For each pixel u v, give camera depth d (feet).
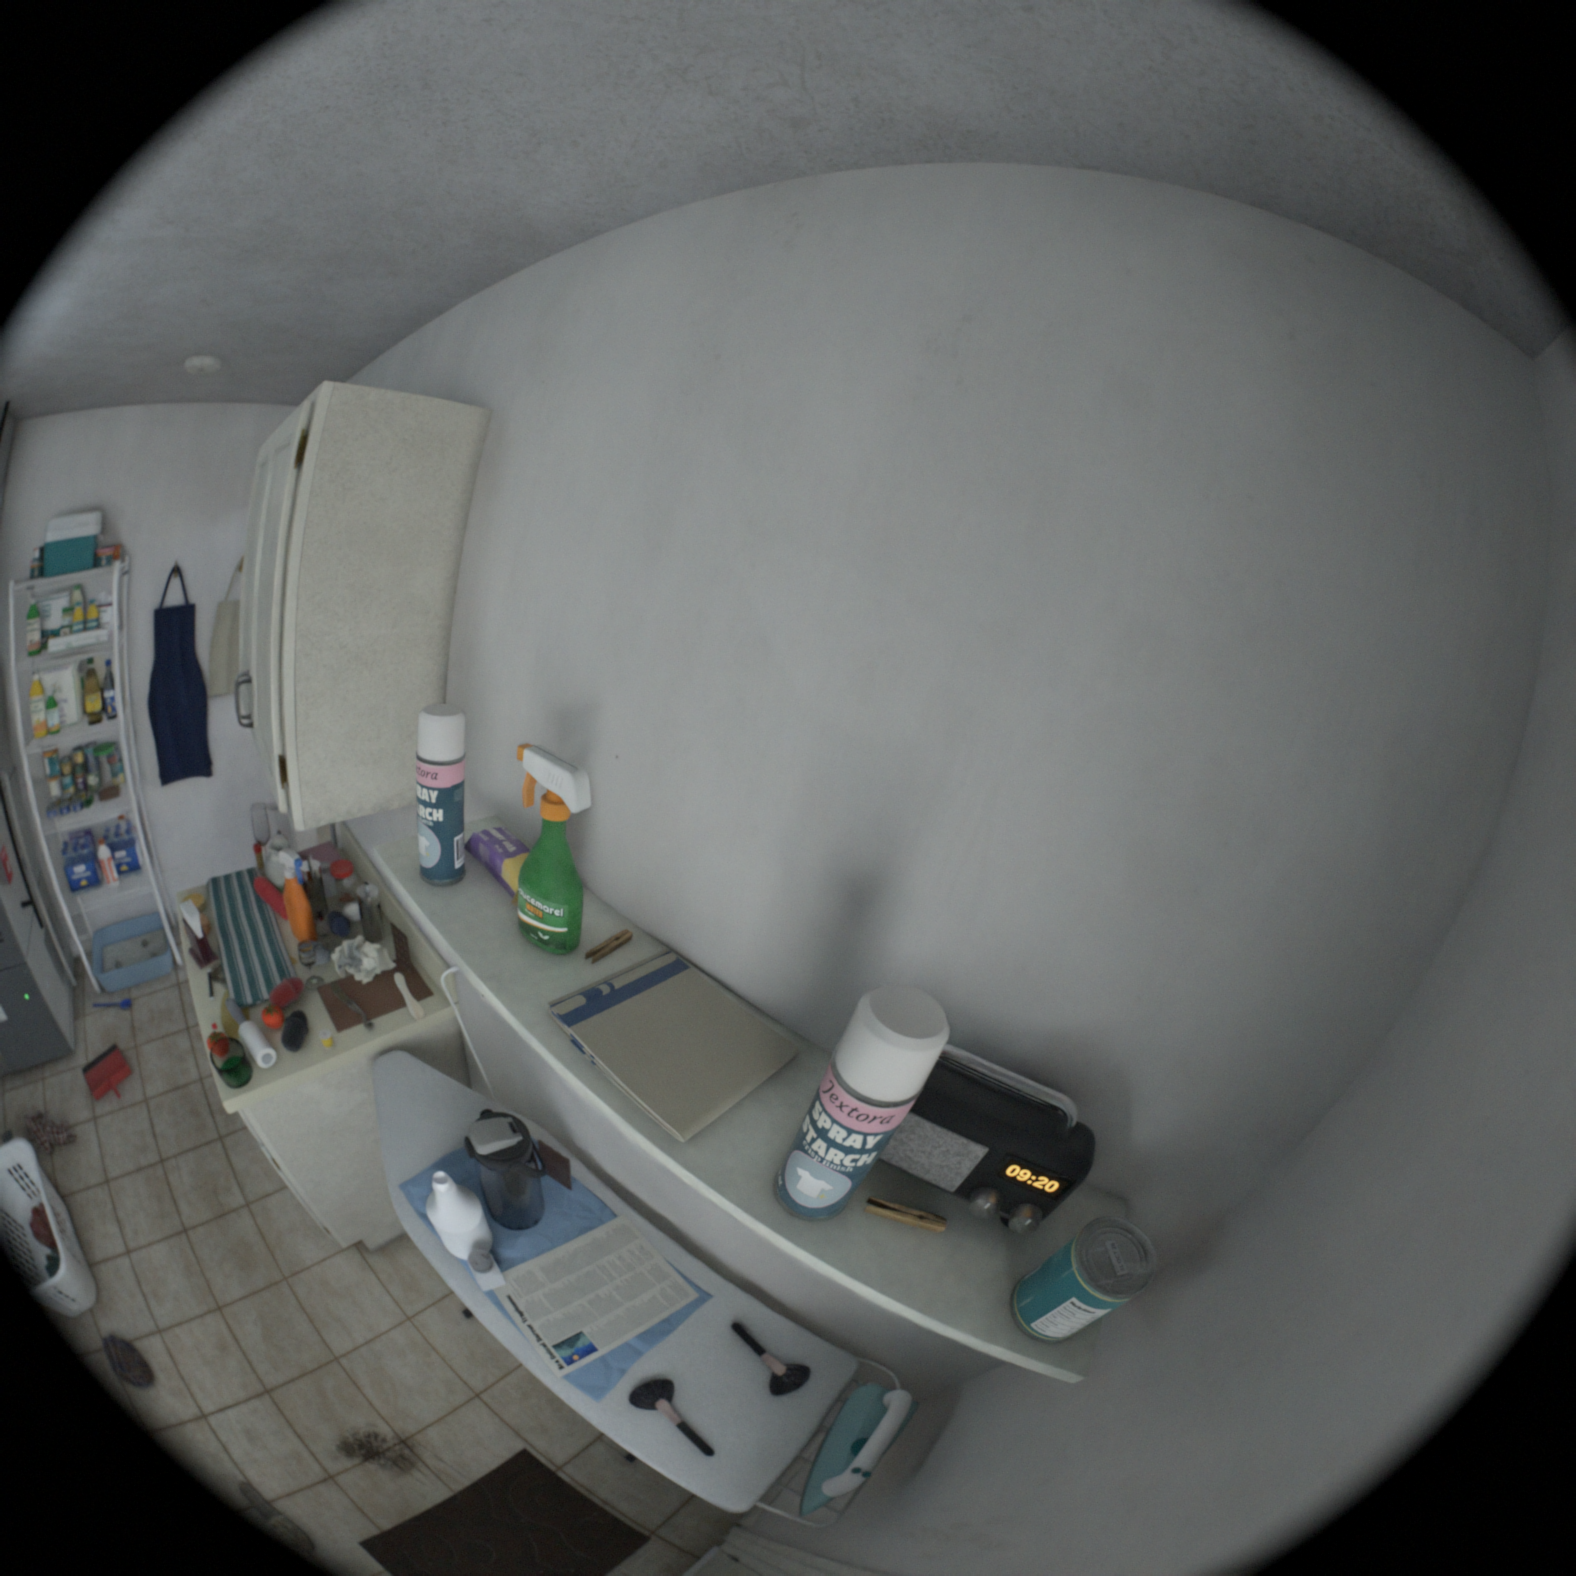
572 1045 1.603
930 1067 1.037
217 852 5.984
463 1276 1.935
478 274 2.096
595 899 2.364
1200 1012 1.205
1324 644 0.912
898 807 1.594
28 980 1.788
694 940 2.120
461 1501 1.205
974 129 0.806
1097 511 1.160
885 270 1.251
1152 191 0.745
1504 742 0.605
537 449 2.171
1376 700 0.850
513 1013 1.640
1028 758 1.379
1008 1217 1.229
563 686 2.276
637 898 2.251
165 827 5.014
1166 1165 1.277
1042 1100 1.218
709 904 2.042
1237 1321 0.712
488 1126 2.167
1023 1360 0.844
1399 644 0.784
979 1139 1.230
